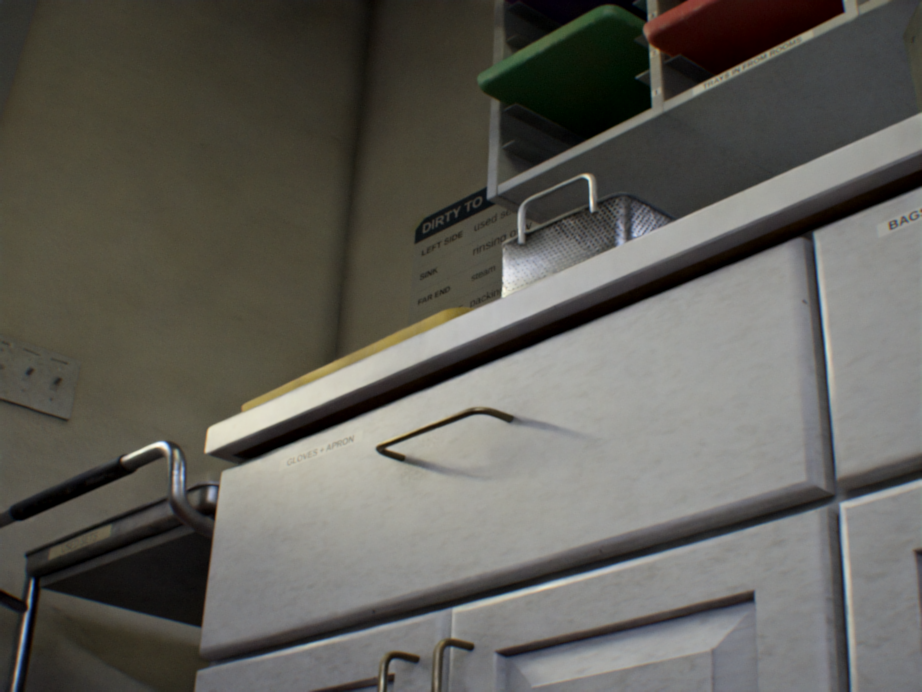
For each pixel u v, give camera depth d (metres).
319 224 2.804
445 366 1.343
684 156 1.897
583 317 1.259
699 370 1.108
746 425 1.052
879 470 0.957
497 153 2.034
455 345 1.313
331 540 1.354
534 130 2.106
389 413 1.369
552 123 2.097
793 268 1.082
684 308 1.146
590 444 1.160
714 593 1.009
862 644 0.905
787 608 0.959
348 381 1.411
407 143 2.821
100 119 2.561
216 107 2.751
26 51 2.512
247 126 2.784
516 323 1.266
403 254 2.673
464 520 1.231
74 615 2.160
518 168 2.048
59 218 2.425
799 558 0.969
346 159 2.921
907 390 0.961
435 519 1.259
